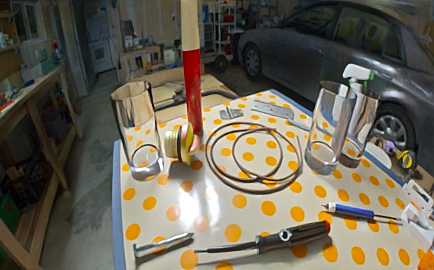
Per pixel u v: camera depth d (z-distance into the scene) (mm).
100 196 1377
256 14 5319
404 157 447
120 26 3031
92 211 1250
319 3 1932
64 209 1222
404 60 1116
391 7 2316
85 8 4254
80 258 941
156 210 202
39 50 1743
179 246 170
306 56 2178
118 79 4154
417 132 1116
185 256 162
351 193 207
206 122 356
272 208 203
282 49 2547
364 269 131
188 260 159
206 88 922
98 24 4712
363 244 151
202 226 188
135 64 3319
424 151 1022
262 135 318
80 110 2773
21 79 1301
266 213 198
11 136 1070
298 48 2268
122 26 2909
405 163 437
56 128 1511
